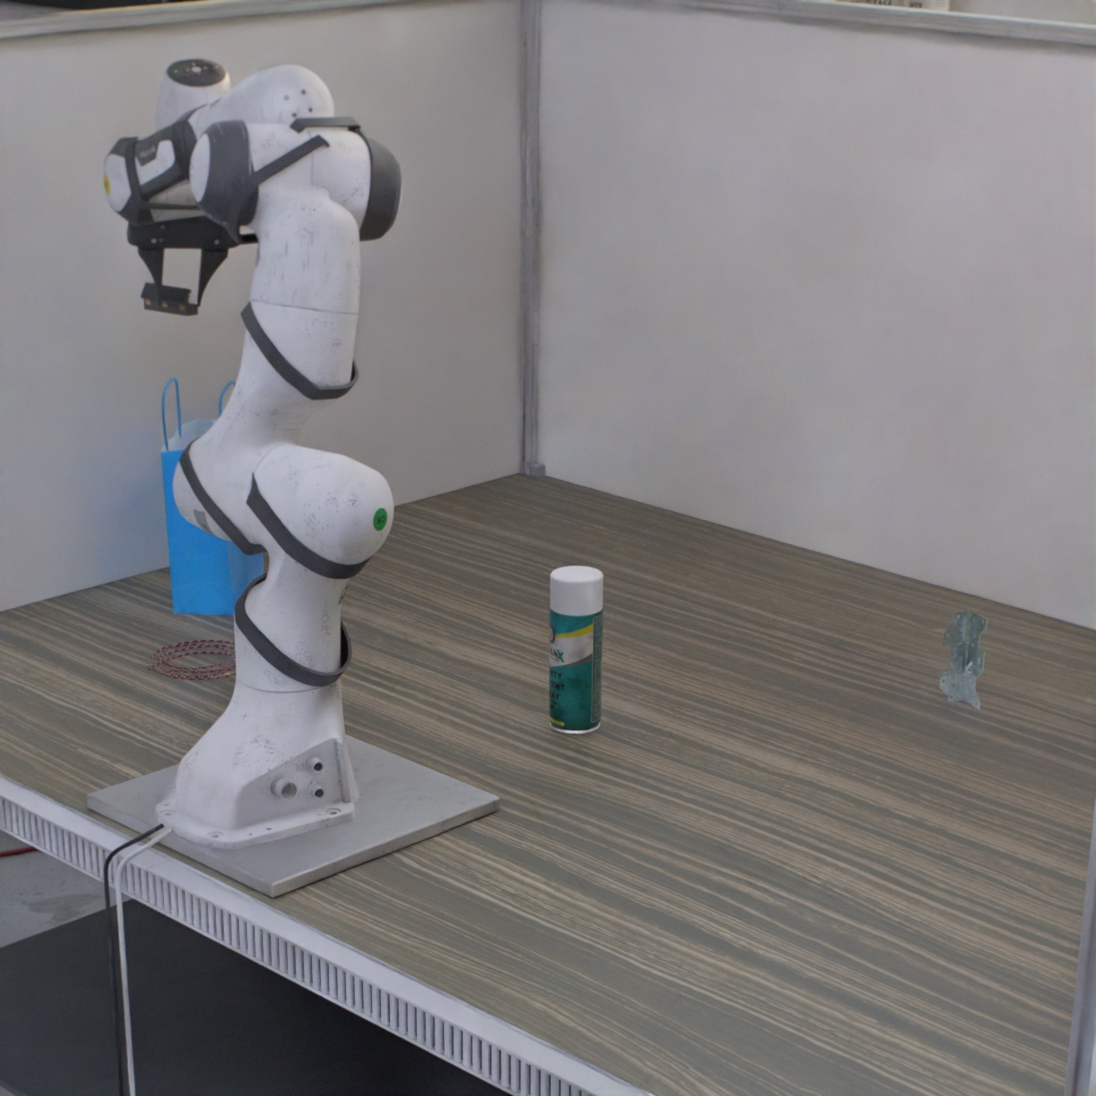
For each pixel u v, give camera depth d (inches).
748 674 120.54
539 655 122.96
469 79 140.91
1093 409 123.00
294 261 95.62
